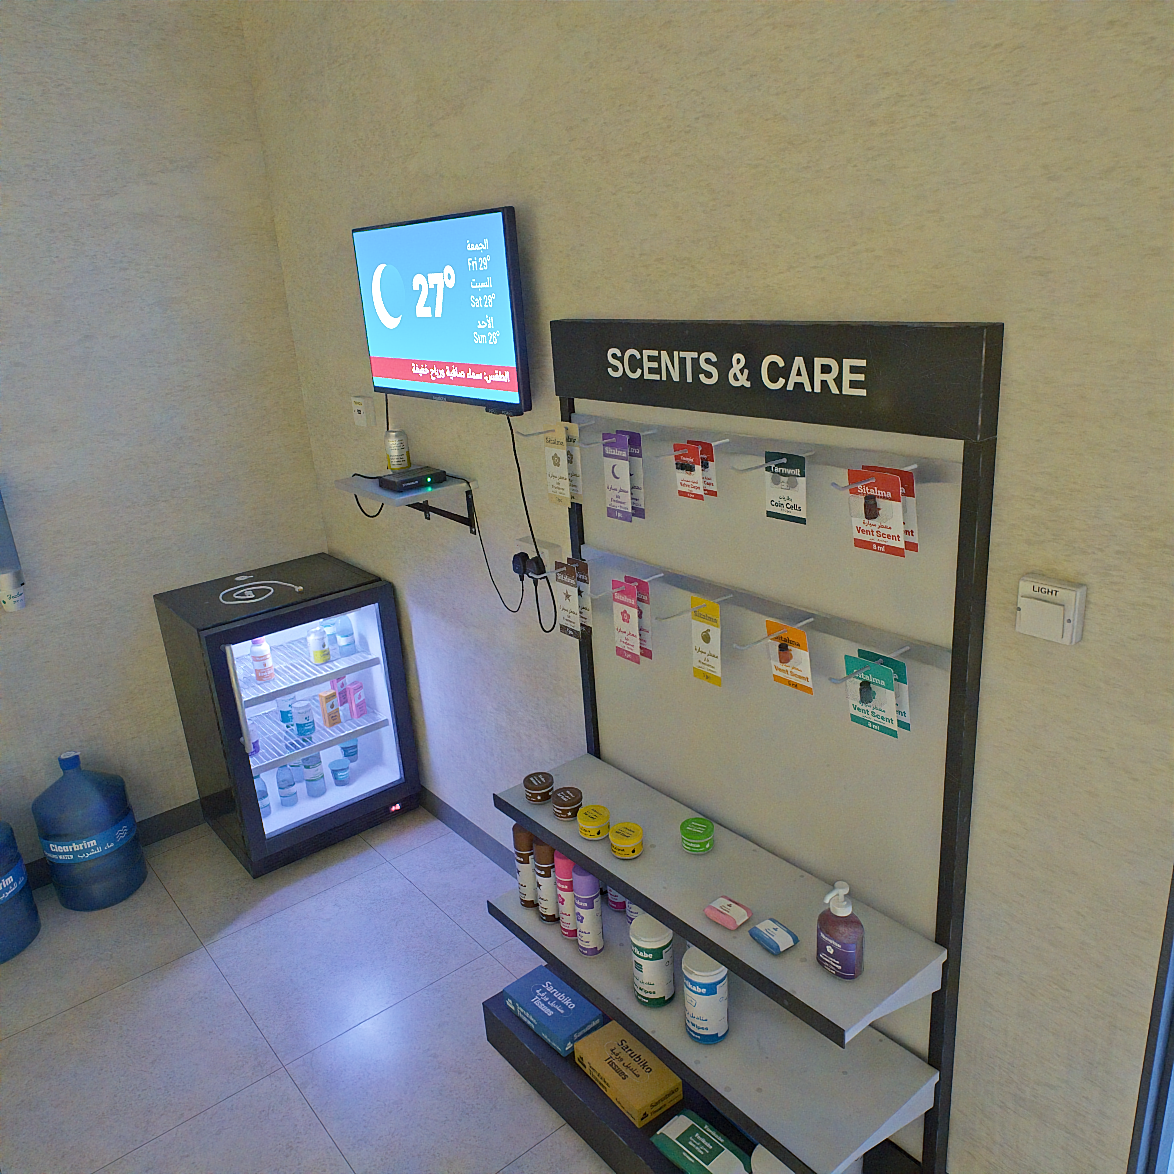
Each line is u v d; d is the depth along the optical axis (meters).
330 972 2.694
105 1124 2.256
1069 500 1.354
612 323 1.915
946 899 1.643
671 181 1.780
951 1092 1.819
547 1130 2.157
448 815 3.319
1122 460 1.284
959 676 1.509
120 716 3.219
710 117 1.672
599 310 2.030
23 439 2.871
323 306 3.058
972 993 1.718
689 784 2.153
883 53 1.398
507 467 2.463
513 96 2.069
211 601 3.057
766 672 1.869
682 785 2.174
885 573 1.590
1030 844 1.547
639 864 1.961
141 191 2.924
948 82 1.335
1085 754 1.433
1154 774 1.360
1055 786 1.485
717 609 1.806
